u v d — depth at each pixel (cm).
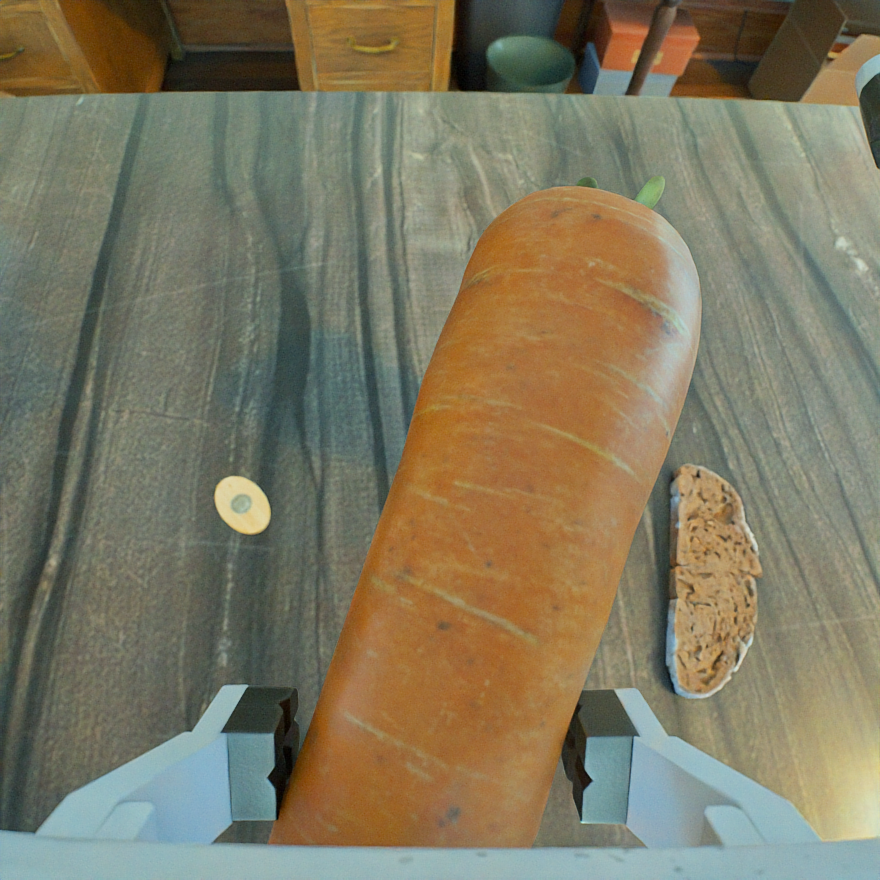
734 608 40.6
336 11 113.2
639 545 43.3
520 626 8.9
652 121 64.8
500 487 9.5
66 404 45.0
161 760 8.4
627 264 10.7
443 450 10.1
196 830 8.8
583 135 62.8
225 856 5.9
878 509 46.0
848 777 37.4
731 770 8.3
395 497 10.8
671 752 8.8
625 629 40.6
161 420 45.0
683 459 46.7
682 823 8.4
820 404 49.9
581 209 11.3
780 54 179.9
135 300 49.6
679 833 8.5
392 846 8.2
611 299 10.5
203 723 9.5
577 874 5.7
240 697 10.3
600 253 10.7
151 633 38.3
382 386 47.6
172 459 43.7
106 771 34.8
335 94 62.9
